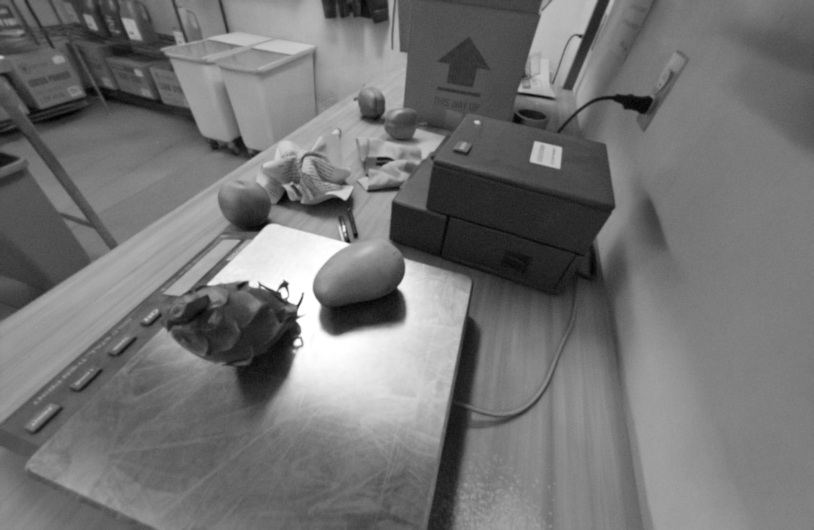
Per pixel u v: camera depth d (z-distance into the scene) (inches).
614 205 14.77
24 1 98.20
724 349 11.31
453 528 11.26
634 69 28.72
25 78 93.53
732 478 9.72
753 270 11.12
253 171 26.80
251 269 15.71
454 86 33.04
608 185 15.99
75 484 9.30
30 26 99.90
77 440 10.07
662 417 13.20
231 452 10.17
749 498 9.10
